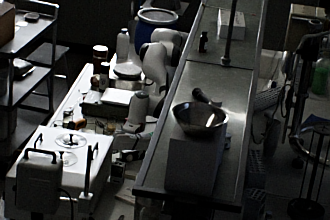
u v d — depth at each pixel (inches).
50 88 242.33
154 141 120.10
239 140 123.45
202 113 110.46
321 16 163.36
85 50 303.74
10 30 216.50
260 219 149.68
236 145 121.93
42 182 119.49
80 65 295.50
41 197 120.46
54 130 154.14
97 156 147.10
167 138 121.67
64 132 153.84
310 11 165.65
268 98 192.79
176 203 106.48
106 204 148.86
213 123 109.39
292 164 168.24
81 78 196.27
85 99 179.00
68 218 139.16
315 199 157.90
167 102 132.26
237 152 120.04
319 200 157.72
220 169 115.11
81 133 154.16
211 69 146.55
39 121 240.86
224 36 160.88
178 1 269.82
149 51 168.32
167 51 172.22
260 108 190.19
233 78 143.97
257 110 189.38
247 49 156.98
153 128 177.10
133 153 162.94
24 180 119.78
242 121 129.26
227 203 107.10
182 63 147.24
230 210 107.15
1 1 216.09
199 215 108.12
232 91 139.02
